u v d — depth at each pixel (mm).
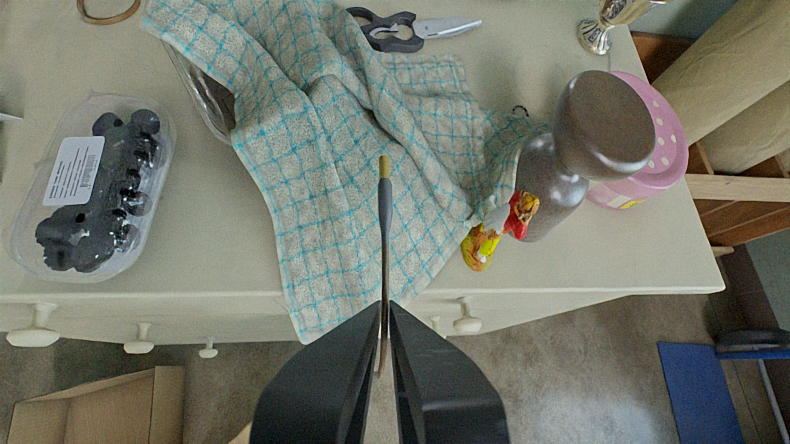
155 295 257
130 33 338
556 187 256
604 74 225
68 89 306
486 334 1095
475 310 516
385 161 128
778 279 1159
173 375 866
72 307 365
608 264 324
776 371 1158
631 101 220
